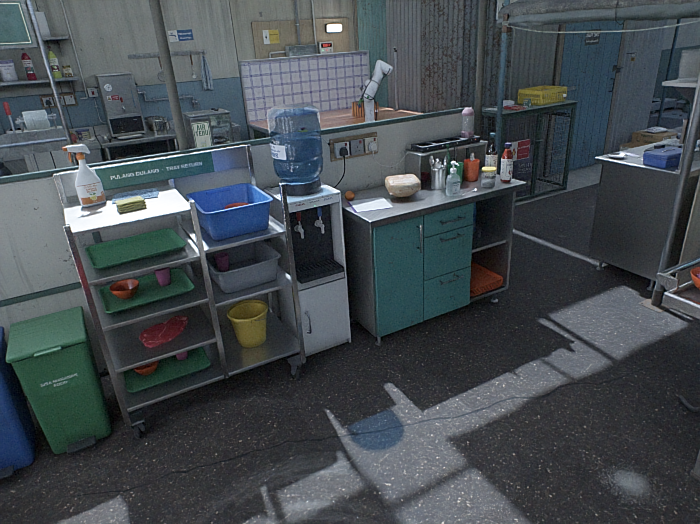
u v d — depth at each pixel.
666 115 9.267
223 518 2.045
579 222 4.751
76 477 2.286
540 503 2.027
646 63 6.366
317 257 2.920
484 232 3.452
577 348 2.953
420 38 5.500
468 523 1.963
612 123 6.451
